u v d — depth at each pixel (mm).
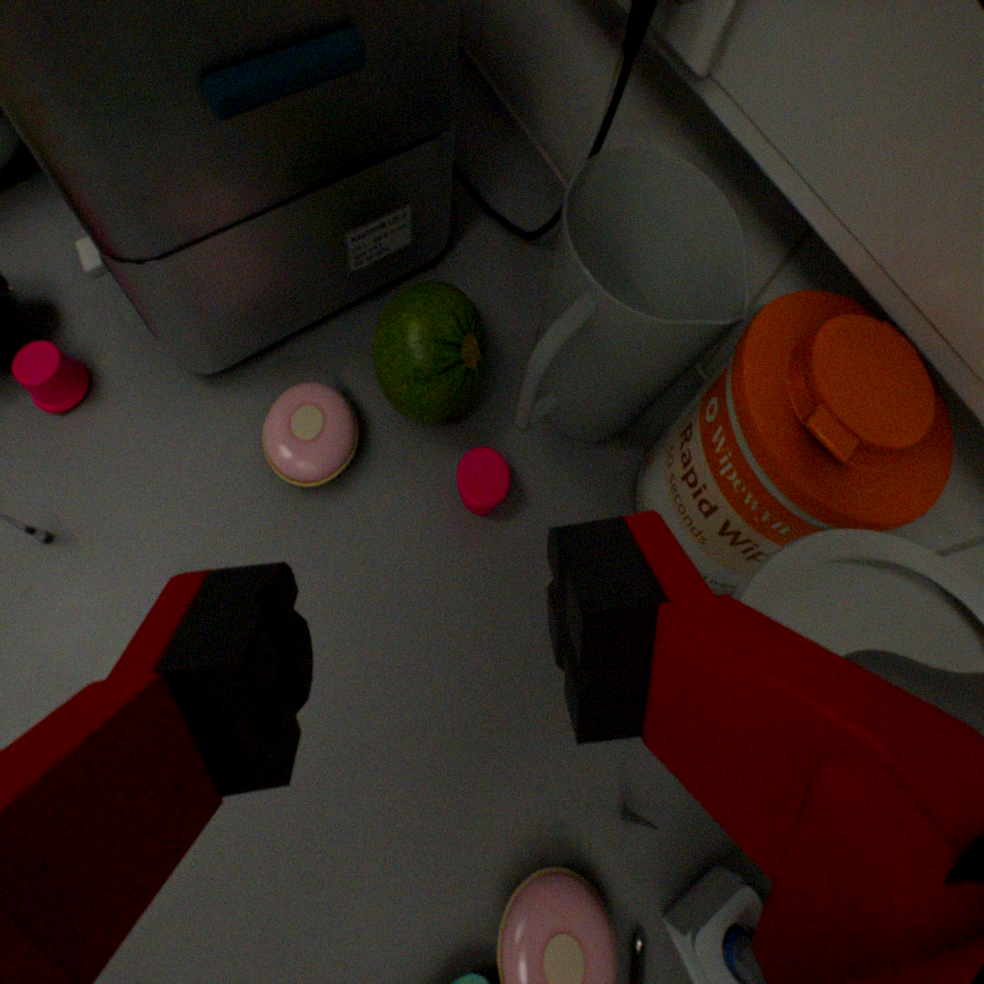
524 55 491
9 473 363
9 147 418
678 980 305
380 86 301
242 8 234
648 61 378
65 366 368
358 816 316
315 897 300
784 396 256
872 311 282
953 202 223
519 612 369
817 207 274
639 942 302
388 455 398
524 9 467
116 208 264
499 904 309
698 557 339
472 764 333
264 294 362
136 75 228
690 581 52
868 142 242
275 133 284
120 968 280
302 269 366
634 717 57
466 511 389
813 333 258
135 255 290
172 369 403
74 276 422
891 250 251
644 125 404
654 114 392
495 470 370
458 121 528
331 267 382
